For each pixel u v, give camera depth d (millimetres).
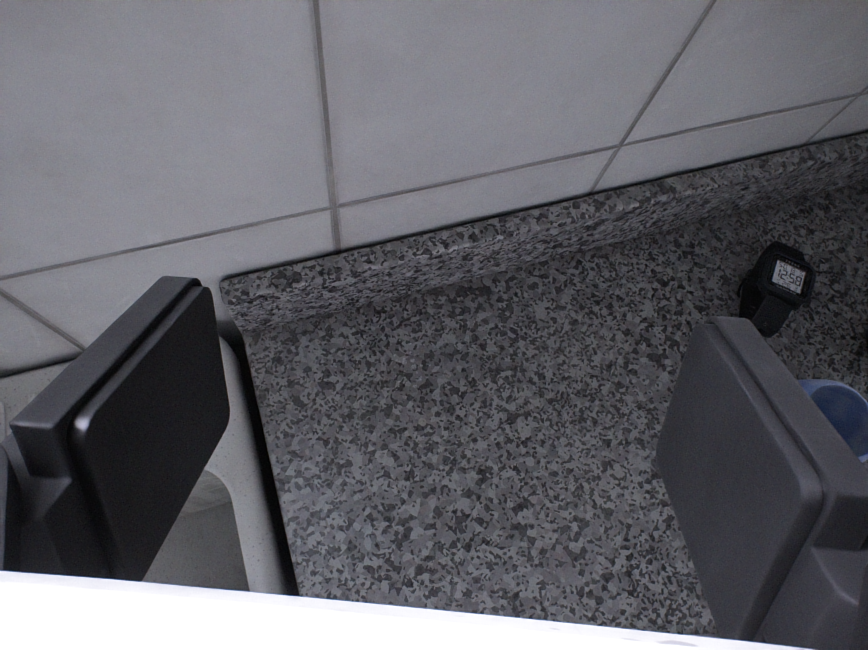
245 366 599
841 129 496
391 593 413
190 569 676
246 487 428
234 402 449
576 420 468
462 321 488
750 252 537
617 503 449
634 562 435
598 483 452
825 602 62
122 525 77
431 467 445
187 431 95
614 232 499
